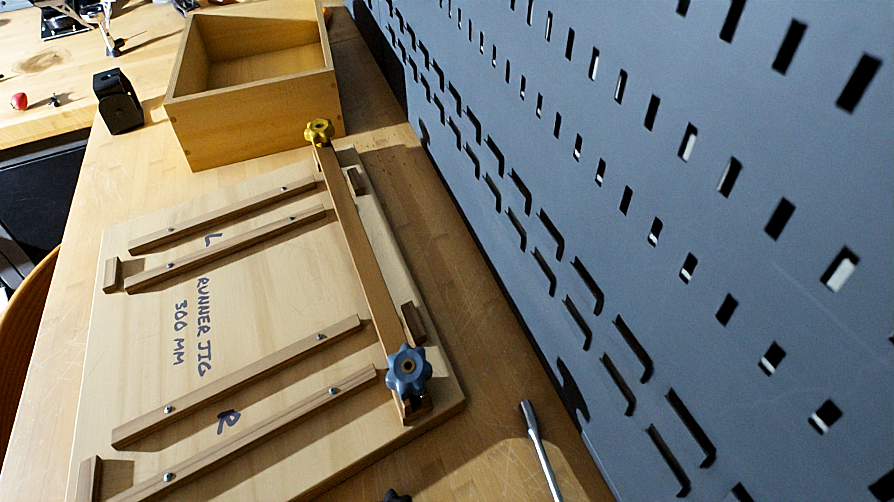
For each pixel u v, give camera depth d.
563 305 0.363
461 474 0.386
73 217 0.606
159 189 0.639
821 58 0.154
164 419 0.395
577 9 0.269
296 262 0.519
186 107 0.604
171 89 0.618
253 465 0.377
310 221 0.558
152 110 0.773
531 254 0.397
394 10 0.652
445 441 0.405
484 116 0.436
